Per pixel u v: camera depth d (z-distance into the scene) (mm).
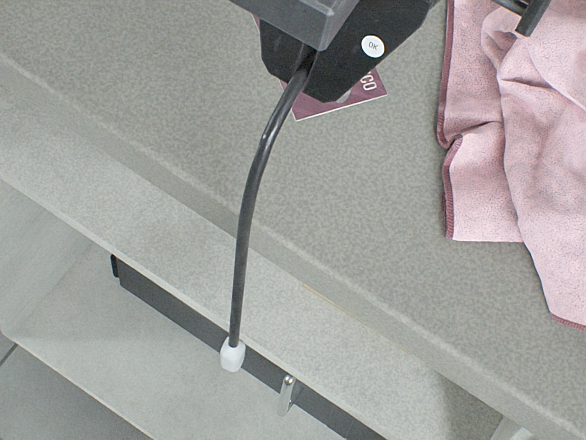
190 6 667
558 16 619
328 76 483
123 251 927
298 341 907
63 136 965
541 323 603
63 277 1445
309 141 637
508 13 632
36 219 1267
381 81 654
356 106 648
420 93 655
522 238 612
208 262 929
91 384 1392
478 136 624
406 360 908
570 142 612
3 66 649
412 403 894
